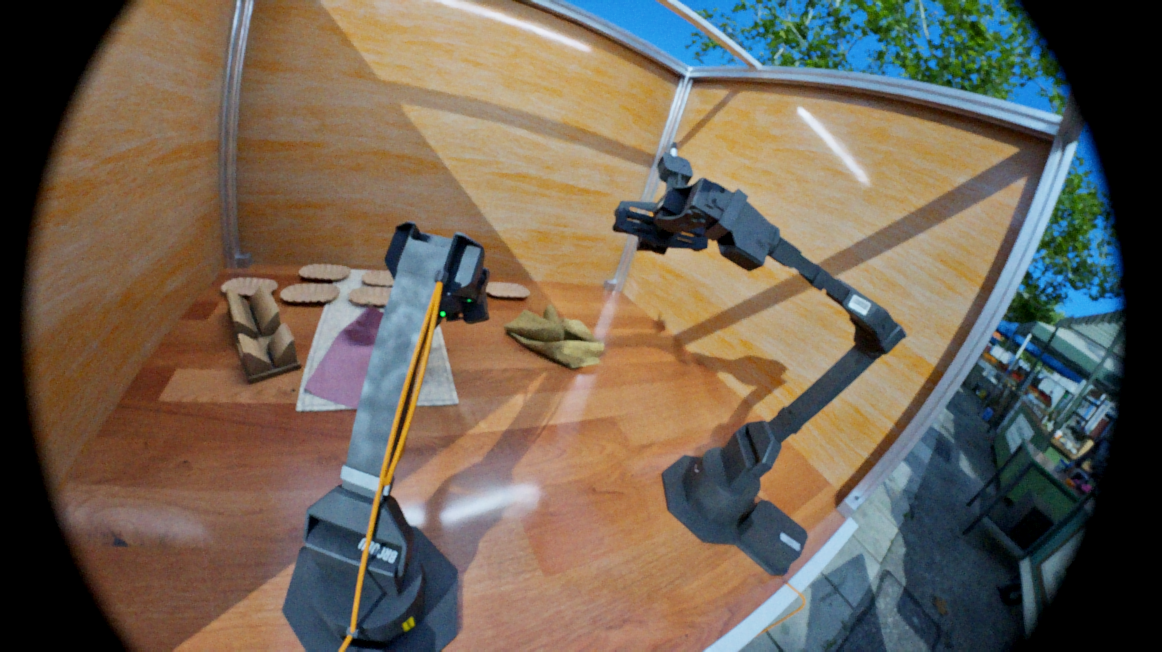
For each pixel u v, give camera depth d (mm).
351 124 799
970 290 463
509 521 469
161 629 159
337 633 234
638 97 1110
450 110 901
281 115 691
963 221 465
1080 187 3829
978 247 443
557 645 327
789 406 514
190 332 529
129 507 231
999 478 2330
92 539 172
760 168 916
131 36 219
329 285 843
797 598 1073
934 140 493
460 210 1080
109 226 292
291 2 541
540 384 786
